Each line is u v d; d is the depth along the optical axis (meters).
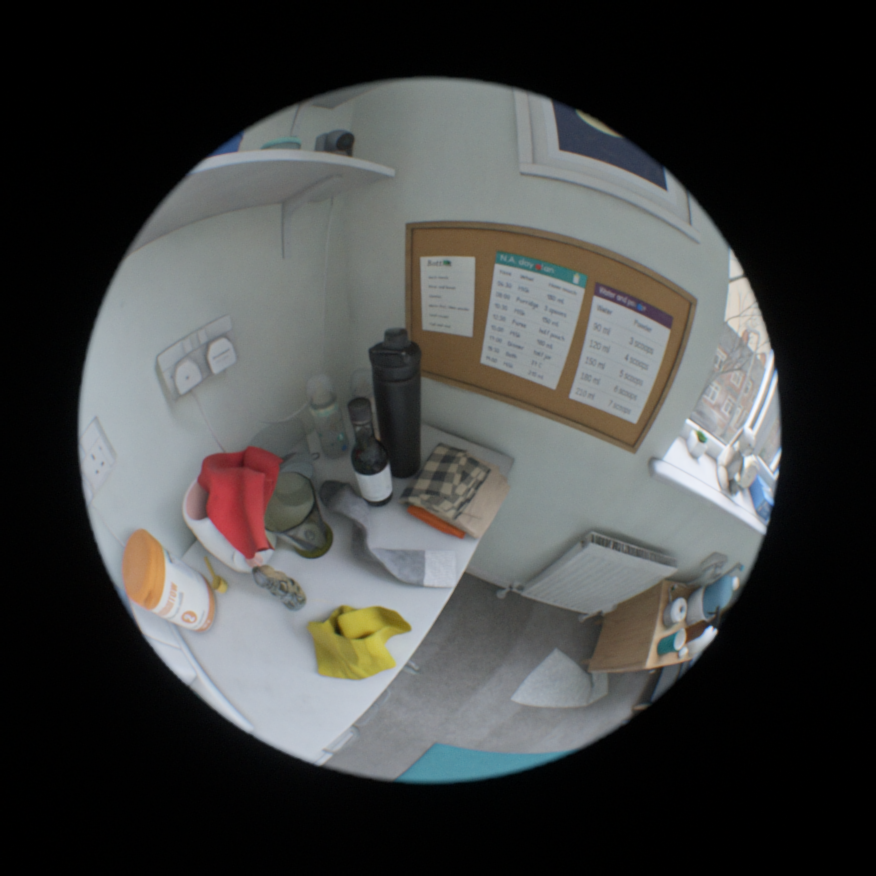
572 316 0.303
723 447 0.282
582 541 0.505
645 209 0.114
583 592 0.613
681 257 0.127
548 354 0.362
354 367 0.639
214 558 0.270
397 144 0.209
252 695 0.096
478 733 0.355
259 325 0.344
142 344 0.133
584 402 0.371
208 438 0.313
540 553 0.709
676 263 0.142
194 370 0.217
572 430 0.428
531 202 0.225
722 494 0.226
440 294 0.394
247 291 0.287
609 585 0.517
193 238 0.130
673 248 0.129
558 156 0.132
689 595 0.314
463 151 0.194
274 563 0.301
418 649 0.752
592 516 0.510
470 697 0.542
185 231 0.106
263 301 0.328
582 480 0.474
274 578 0.214
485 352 0.422
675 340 0.210
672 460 0.325
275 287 0.336
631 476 0.394
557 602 0.733
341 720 0.115
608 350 0.298
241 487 0.248
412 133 0.181
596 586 0.555
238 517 0.229
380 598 0.286
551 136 0.102
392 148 0.219
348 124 0.161
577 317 0.299
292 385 0.474
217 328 0.247
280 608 0.244
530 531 0.667
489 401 0.495
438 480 0.421
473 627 0.838
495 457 0.509
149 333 0.140
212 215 0.130
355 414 0.291
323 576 0.301
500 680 0.602
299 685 0.149
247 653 0.160
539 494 0.566
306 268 0.374
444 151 0.204
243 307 0.296
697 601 0.236
